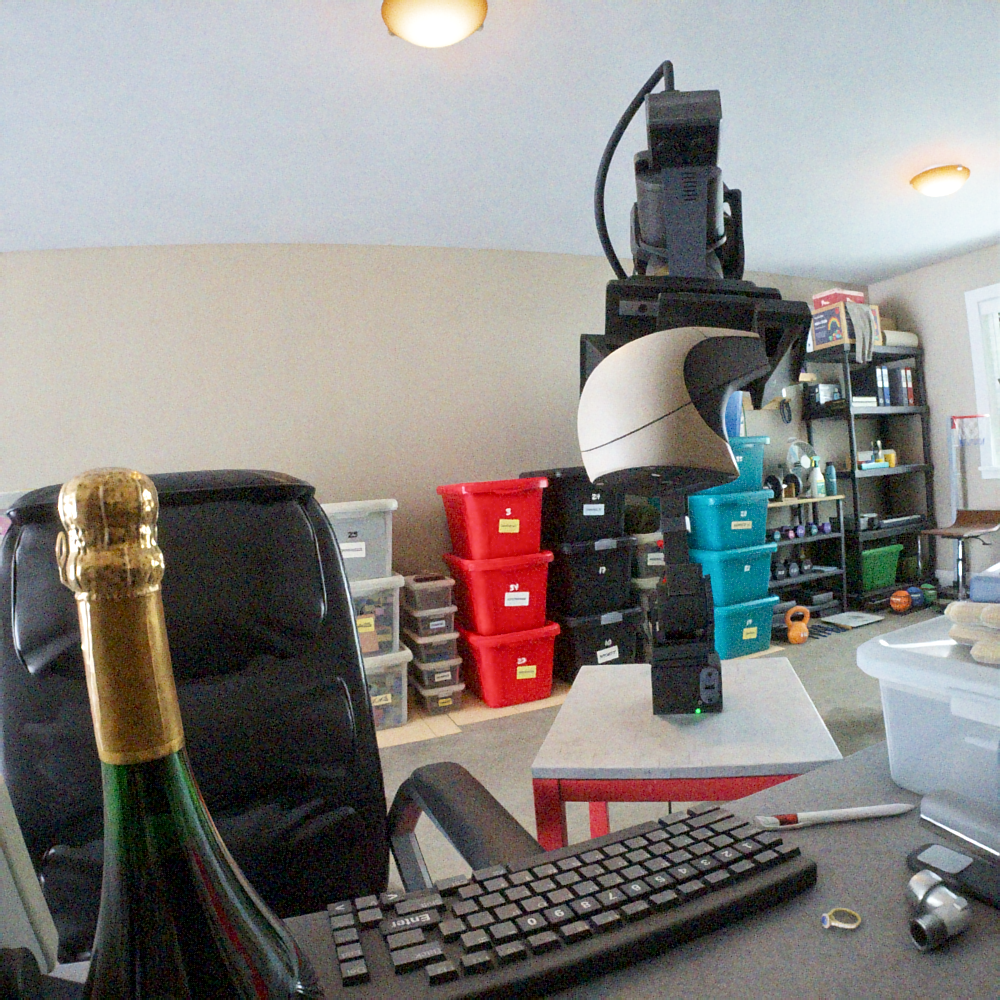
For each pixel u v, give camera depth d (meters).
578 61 2.009
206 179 2.525
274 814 0.792
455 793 0.741
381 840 0.863
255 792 0.791
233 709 0.809
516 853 0.605
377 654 2.930
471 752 2.586
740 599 3.554
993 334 4.140
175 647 0.798
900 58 1.958
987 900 0.359
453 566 3.349
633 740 0.822
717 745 0.776
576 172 2.866
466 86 2.113
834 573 4.239
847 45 1.905
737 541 3.545
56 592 0.764
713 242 0.425
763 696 0.929
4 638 0.748
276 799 0.803
